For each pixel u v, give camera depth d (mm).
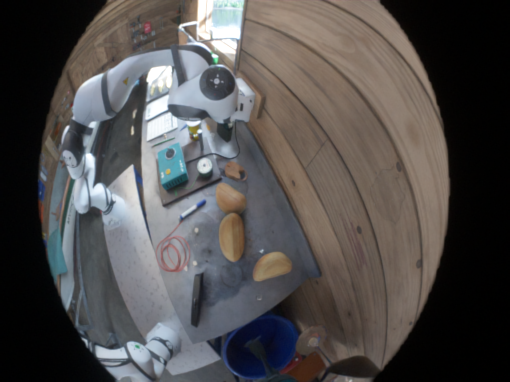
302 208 479
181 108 254
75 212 590
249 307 441
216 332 378
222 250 466
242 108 367
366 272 230
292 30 222
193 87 223
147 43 1594
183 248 495
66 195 384
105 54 953
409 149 88
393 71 63
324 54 191
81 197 240
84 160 227
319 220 406
